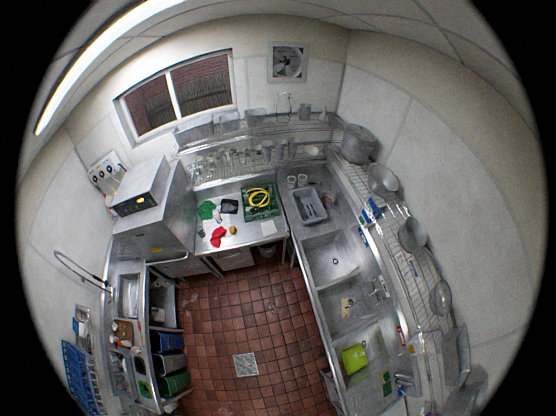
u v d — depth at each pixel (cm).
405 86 59.5
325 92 124.4
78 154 57.7
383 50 60.5
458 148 38.8
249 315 185.9
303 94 122.8
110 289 94.3
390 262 107.1
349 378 92.3
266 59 92.0
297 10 52.8
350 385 79.5
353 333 103.8
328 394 121.5
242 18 61.3
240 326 176.5
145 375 61.2
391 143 87.8
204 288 201.1
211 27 59.8
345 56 97.3
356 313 138.2
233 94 116.3
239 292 203.0
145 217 93.5
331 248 181.6
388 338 96.2
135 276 125.9
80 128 45.5
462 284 39.9
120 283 112.0
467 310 31.8
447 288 46.4
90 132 57.7
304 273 132.2
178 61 69.9
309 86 117.5
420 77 46.0
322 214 161.5
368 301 123.3
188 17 36.0
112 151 86.6
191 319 172.9
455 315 40.0
